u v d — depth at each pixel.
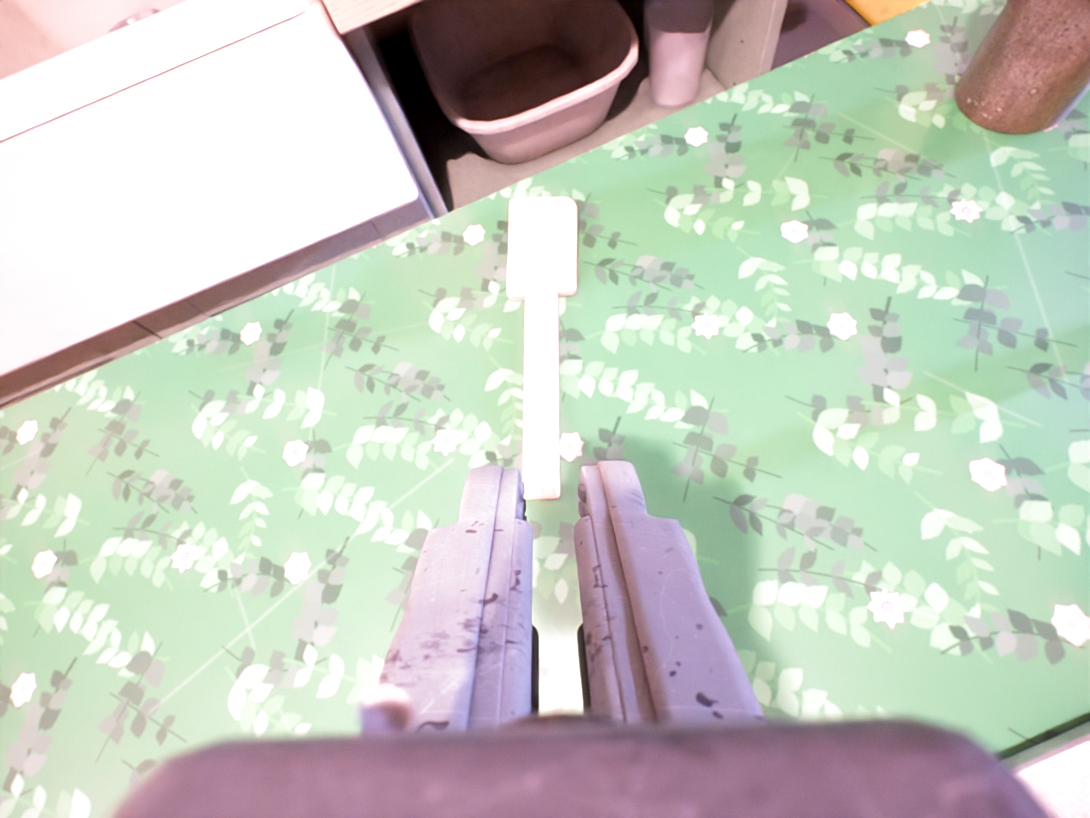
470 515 0.092
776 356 0.334
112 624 0.339
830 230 0.361
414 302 0.394
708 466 0.315
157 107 0.456
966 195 0.354
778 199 0.376
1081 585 0.265
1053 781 0.228
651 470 0.320
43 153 0.455
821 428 0.313
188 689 0.316
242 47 0.442
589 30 0.839
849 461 0.304
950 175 0.362
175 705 0.314
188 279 0.616
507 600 0.072
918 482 0.294
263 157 0.526
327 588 0.325
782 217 0.370
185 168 0.508
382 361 0.379
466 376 0.364
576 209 0.390
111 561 0.355
